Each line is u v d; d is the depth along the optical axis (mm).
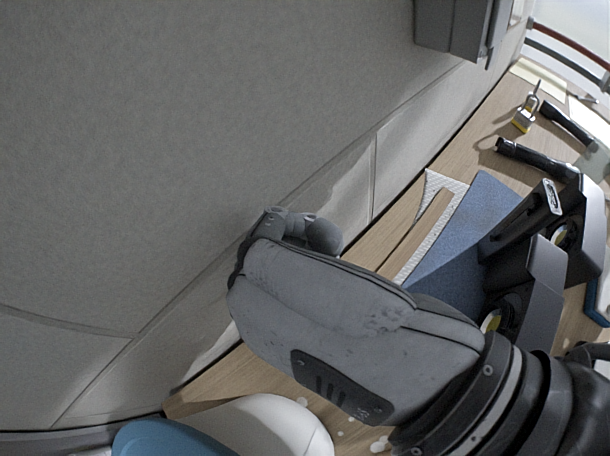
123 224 76
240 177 108
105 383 126
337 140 139
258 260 72
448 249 236
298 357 65
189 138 76
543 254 121
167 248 102
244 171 107
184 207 96
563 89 292
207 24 50
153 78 52
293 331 67
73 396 99
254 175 113
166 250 103
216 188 102
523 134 276
